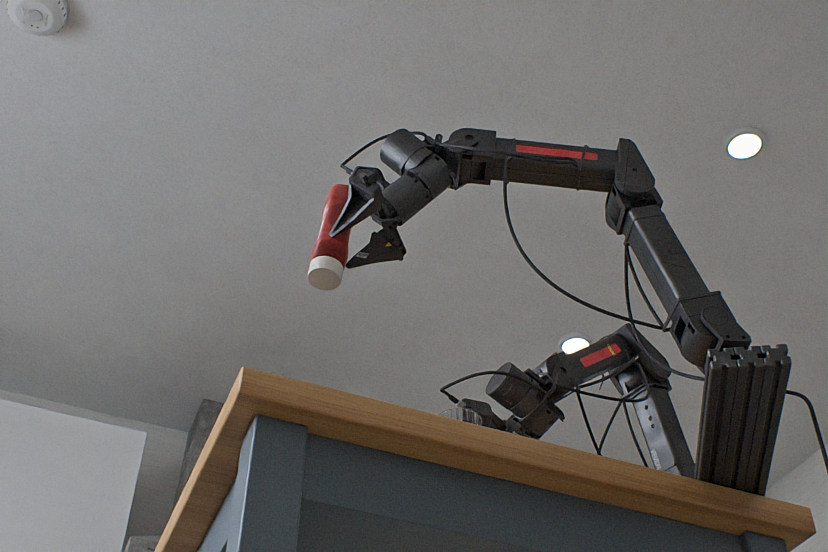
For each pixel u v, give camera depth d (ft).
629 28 8.675
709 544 4.588
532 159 4.970
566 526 4.356
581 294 11.117
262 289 11.164
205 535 4.761
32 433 11.206
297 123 9.488
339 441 4.194
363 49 8.882
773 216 10.220
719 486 4.620
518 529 4.255
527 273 10.894
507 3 8.524
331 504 4.002
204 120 9.485
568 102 9.250
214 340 11.818
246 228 10.492
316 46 8.870
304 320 11.527
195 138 9.643
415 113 9.376
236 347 11.903
